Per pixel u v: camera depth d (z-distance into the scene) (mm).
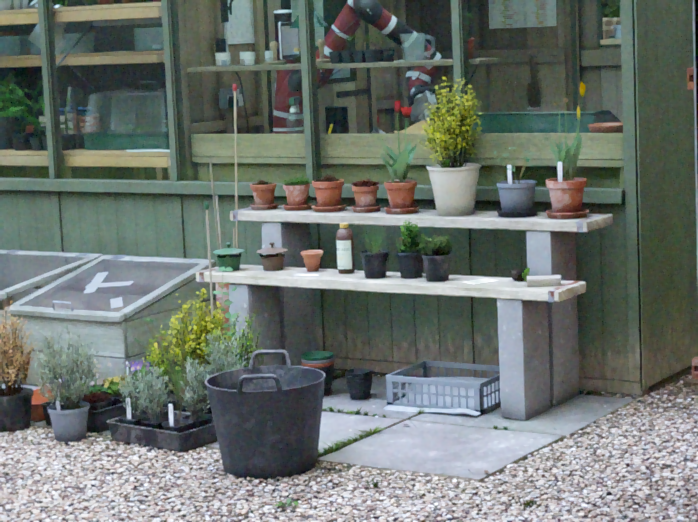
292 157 7252
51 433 6250
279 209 6995
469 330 6802
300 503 5211
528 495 5199
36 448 6030
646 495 5162
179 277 7136
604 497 5129
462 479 5416
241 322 6314
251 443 5473
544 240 6254
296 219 6831
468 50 6775
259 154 7335
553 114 6708
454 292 6198
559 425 6041
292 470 5515
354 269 6615
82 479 5583
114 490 5460
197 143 7507
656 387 6567
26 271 7487
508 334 6110
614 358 6486
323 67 7061
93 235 7813
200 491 5396
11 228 8085
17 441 6172
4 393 6384
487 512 5020
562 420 6111
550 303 6278
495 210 6672
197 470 5677
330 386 6689
